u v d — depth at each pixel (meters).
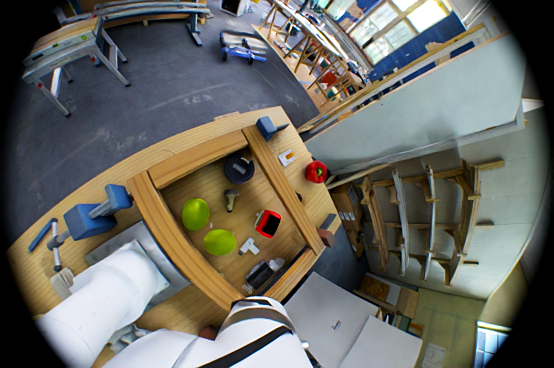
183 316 0.151
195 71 0.931
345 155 1.266
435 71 0.257
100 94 0.407
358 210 1.514
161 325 0.117
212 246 0.187
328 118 1.314
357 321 0.440
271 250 0.303
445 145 0.495
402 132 0.691
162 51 0.730
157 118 0.718
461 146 0.425
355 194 1.528
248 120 0.341
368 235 1.770
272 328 0.051
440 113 0.395
